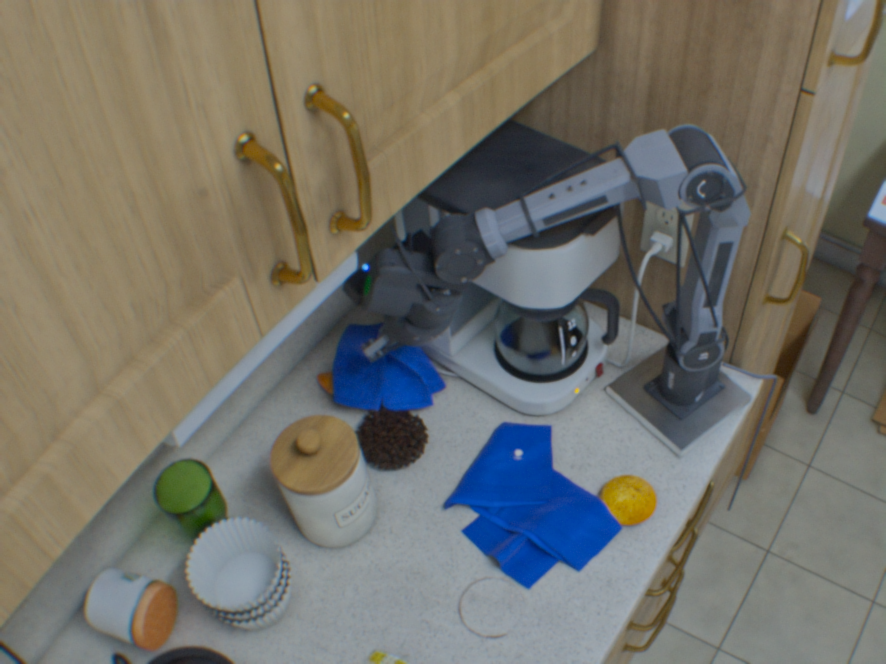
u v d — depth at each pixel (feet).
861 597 6.717
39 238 1.320
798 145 3.067
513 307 3.568
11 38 1.059
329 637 3.172
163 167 1.556
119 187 1.456
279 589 3.014
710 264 3.189
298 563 3.354
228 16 1.490
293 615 3.213
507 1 2.420
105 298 1.552
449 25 2.221
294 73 1.764
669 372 3.755
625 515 3.513
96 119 1.321
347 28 1.877
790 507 7.208
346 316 4.195
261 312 2.076
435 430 3.807
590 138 3.551
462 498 3.533
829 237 8.917
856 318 6.691
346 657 3.129
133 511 3.241
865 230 8.638
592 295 3.624
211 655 3.008
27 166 1.221
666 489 3.699
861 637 6.498
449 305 3.039
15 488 1.511
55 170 1.286
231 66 1.574
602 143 3.540
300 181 1.980
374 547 3.430
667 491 3.693
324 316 4.019
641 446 3.828
